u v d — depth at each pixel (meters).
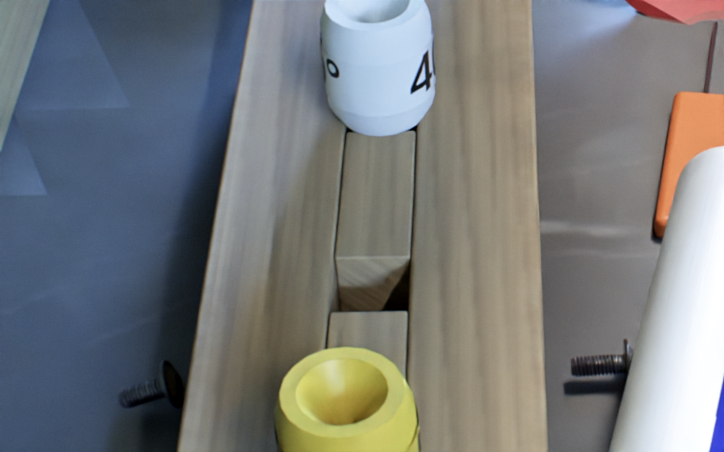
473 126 0.354
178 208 0.377
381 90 0.341
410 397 0.265
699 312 0.287
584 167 0.391
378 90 0.341
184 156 0.391
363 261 0.324
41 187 0.382
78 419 0.329
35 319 0.350
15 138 0.395
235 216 0.331
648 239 0.373
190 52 0.421
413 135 0.351
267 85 0.363
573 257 0.368
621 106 0.408
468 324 0.310
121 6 0.436
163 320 0.351
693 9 0.437
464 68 0.369
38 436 0.325
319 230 0.329
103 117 0.401
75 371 0.339
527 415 0.294
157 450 0.324
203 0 0.438
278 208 0.333
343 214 0.332
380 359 0.268
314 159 0.345
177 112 0.403
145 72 0.415
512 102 0.360
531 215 0.333
